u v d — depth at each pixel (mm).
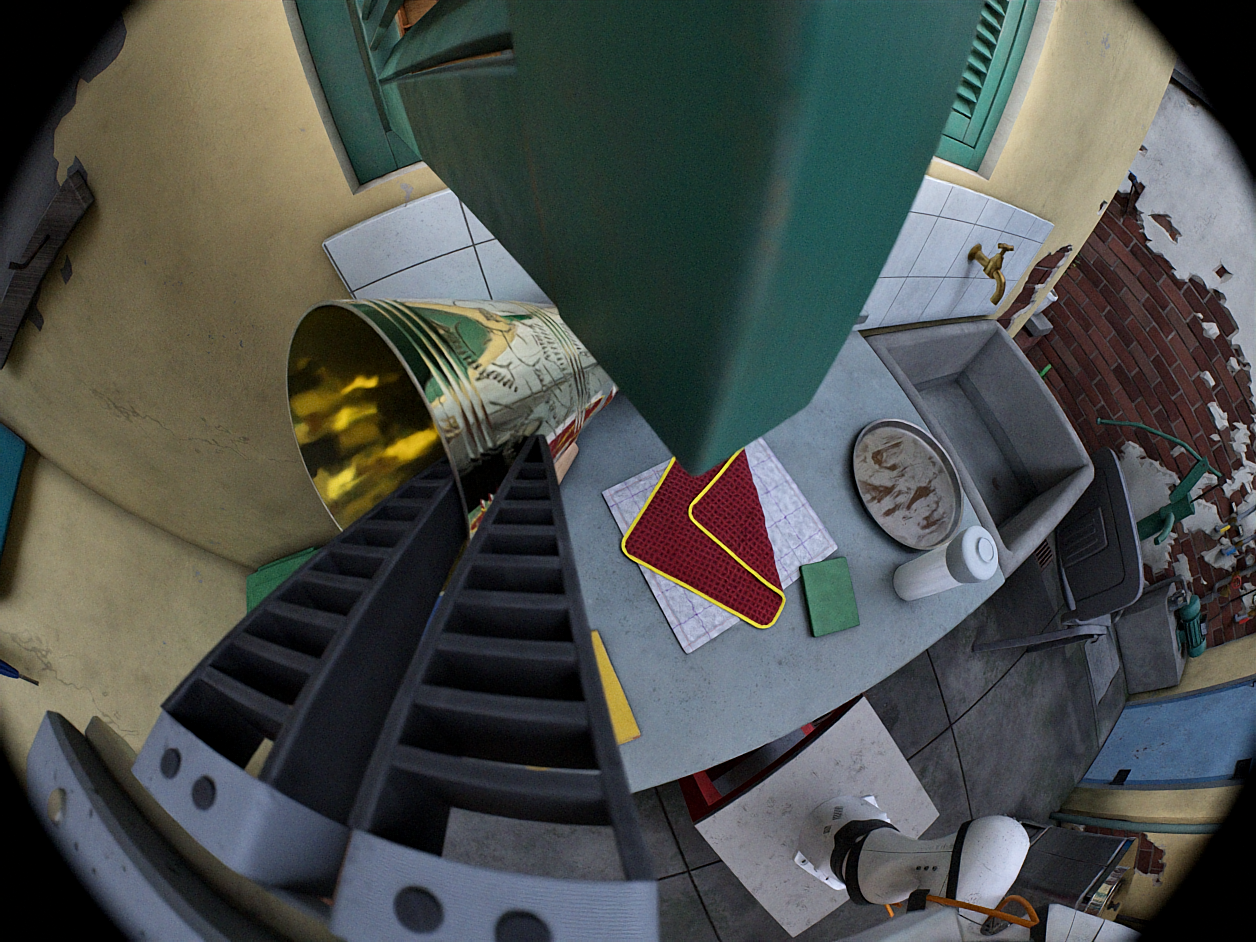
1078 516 642
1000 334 766
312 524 697
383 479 136
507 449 94
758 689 423
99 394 182
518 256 80
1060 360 1340
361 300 74
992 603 1105
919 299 652
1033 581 1120
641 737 400
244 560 701
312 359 97
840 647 440
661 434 59
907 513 521
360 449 130
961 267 576
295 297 306
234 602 646
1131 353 815
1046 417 678
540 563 57
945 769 836
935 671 1020
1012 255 557
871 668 422
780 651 443
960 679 989
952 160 374
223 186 158
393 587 54
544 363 116
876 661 426
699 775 823
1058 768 675
